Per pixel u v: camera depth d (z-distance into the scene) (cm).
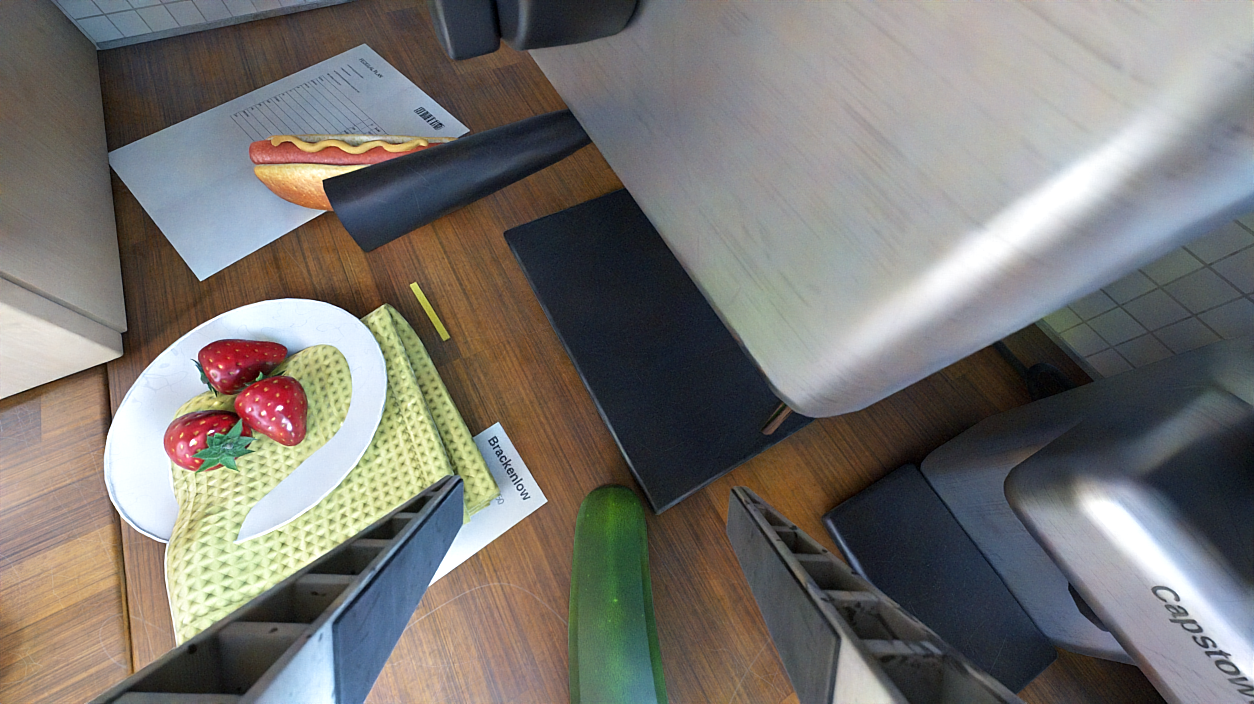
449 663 22.4
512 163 15.2
